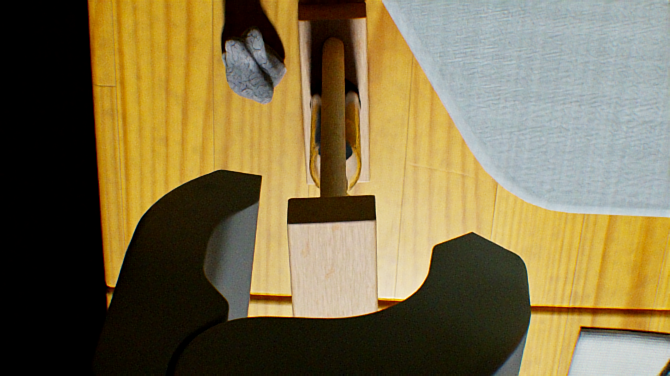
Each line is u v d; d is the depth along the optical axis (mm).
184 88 425
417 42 381
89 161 1434
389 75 422
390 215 451
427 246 457
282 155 438
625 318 474
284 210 450
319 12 404
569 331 477
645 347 480
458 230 454
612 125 394
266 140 435
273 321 223
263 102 413
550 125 394
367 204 313
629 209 410
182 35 415
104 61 420
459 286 249
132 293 223
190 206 261
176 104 428
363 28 401
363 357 217
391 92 426
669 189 406
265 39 416
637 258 460
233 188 281
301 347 217
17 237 1487
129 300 221
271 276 464
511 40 379
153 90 425
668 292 468
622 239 456
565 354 483
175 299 224
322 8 407
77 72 1376
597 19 375
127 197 447
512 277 265
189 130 433
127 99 427
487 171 406
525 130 395
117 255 460
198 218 255
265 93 410
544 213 450
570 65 383
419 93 426
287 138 435
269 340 217
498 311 242
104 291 1527
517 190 407
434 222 452
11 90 1387
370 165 440
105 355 205
